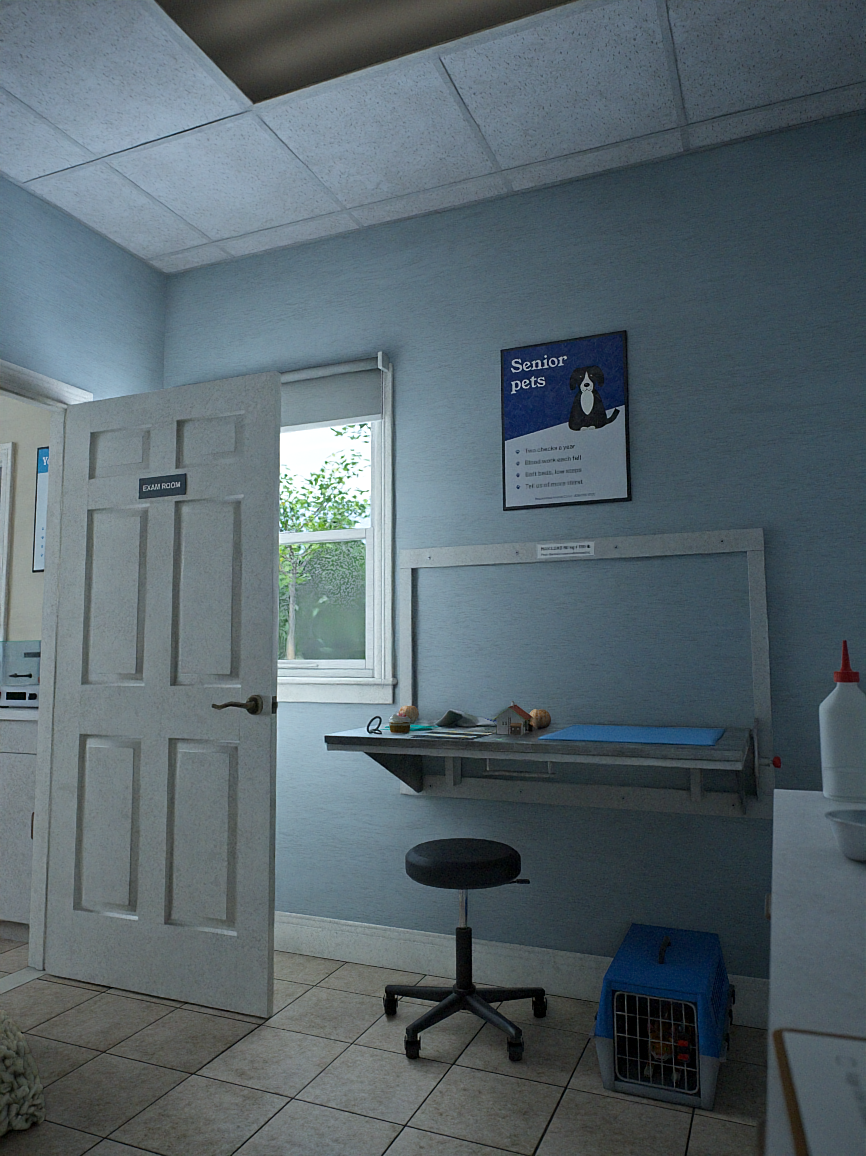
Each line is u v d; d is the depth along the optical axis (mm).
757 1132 513
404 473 3041
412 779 2801
